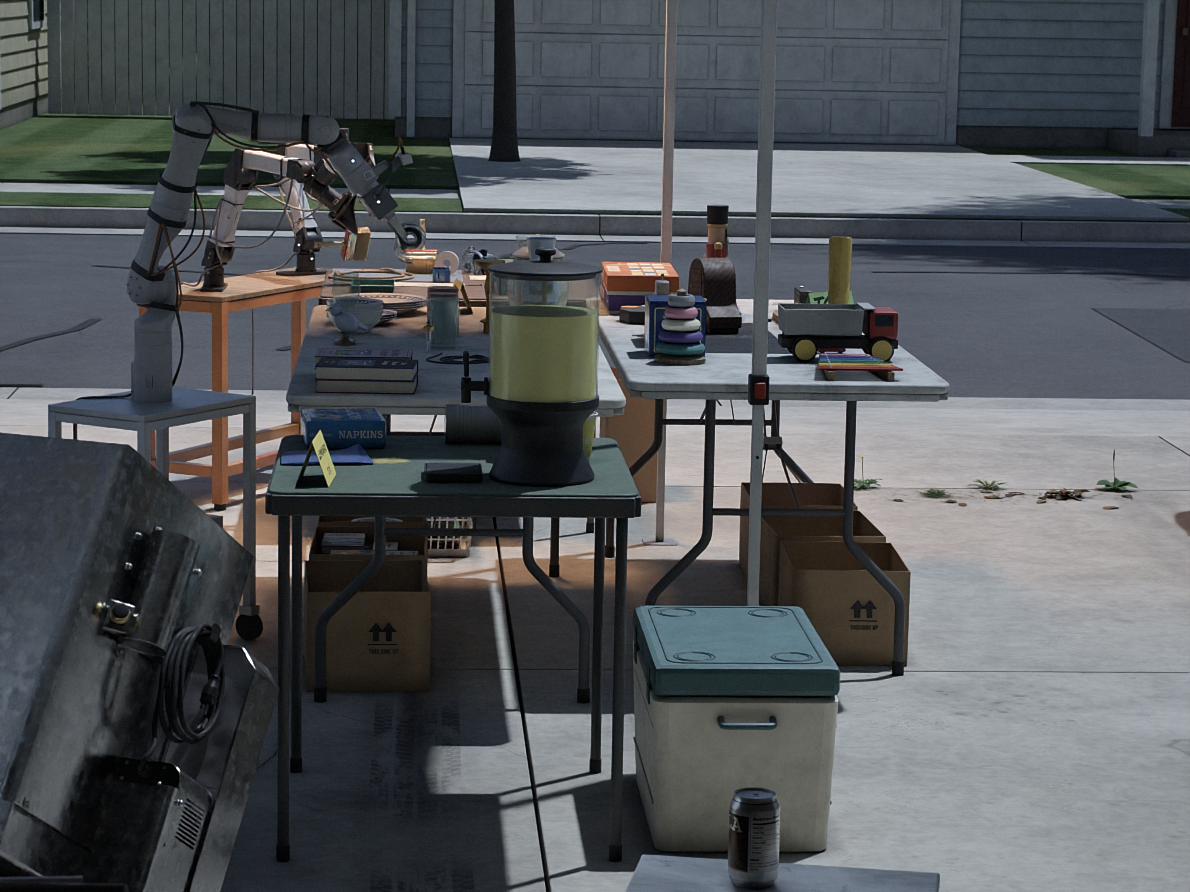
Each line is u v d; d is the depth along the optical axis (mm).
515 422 5594
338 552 7483
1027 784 6250
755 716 5662
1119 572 8535
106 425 7067
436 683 7039
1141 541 9021
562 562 8525
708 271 7856
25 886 1959
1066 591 8253
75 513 4971
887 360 7294
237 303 9217
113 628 4967
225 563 5314
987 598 8138
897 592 7176
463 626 7662
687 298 7191
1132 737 6659
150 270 7131
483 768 6292
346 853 5667
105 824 5004
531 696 6930
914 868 5640
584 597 8049
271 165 9144
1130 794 6188
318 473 5682
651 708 5696
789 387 6904
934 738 6615
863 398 6923
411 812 5952
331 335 7646
